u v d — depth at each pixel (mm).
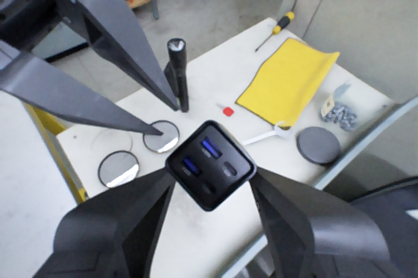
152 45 1943
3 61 101
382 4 519
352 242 66
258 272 1161
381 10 524
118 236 70
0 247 389
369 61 587
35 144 473
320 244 66
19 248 386
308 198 83
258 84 561
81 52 1889
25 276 370
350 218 69
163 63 1847
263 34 656
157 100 539
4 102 521
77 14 121
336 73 588
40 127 528
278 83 564
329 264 64
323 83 571
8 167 450
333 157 459
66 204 417
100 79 1754
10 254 384
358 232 66
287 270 93
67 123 1563
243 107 527
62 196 424
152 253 104
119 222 70
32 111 557
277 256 97
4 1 107
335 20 596
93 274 62
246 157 116
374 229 67
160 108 528
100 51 148
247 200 430
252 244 365
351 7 556
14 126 493
